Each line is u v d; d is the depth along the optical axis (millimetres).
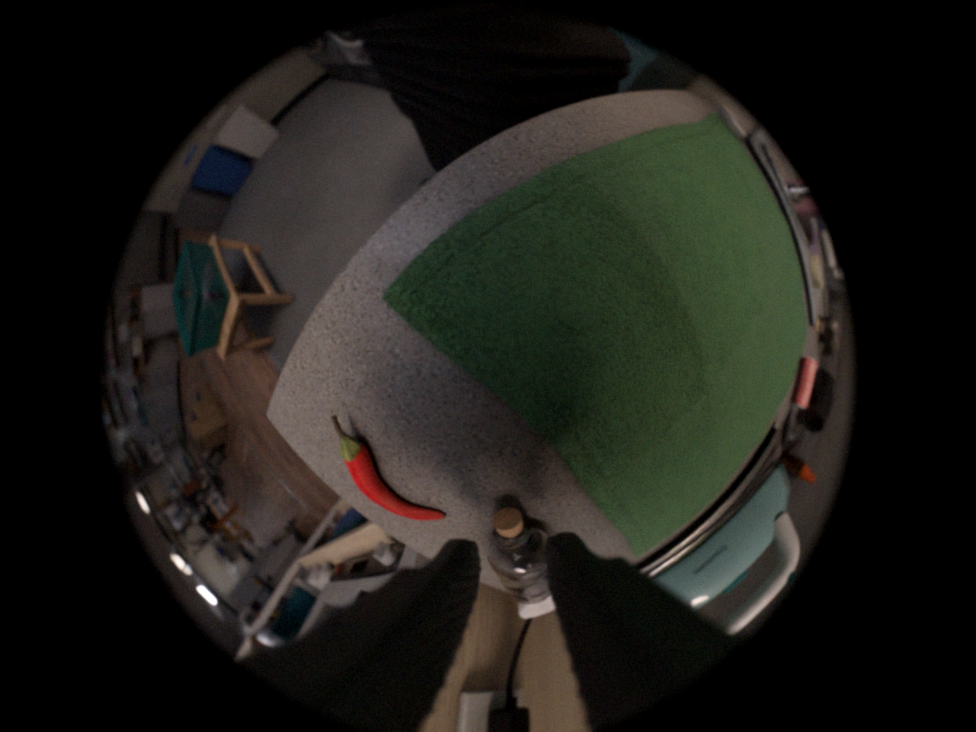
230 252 842
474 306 84
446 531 127
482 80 86
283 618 224
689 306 73
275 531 1824
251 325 1004
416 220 79
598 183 62
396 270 85
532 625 156
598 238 73
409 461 111
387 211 828
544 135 62
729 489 119
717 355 81
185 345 413
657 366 86
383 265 85
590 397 92
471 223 75
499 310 83
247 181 650
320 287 938
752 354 78
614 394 91
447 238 77
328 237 861
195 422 894
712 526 112
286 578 357
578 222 71
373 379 99
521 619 159
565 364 89
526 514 119
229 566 2087
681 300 72
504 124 158
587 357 87
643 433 96
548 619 177
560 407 92
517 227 74
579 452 98
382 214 832
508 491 114
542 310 83
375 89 498
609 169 60
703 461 98
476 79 86
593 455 99
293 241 858
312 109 484
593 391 91
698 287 73
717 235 61
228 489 1770
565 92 95
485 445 106
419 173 766
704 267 69
